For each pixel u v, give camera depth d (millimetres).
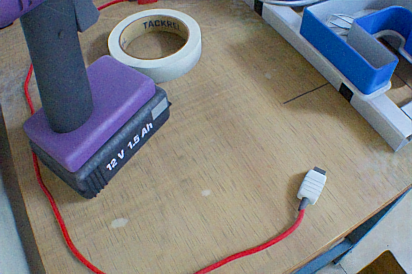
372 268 902
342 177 324
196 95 379
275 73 398
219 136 349
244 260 281
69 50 231
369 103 345
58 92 245
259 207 307
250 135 350
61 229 292
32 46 216
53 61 227
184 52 382
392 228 1098
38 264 322
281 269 276
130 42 427
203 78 393
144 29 431
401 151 340
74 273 271
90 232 292
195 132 352
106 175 305
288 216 302
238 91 382
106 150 292
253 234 293
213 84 388
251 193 315
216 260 281
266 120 361
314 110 368
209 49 420
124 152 313
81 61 250
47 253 280
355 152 339
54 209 298
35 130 275
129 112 298
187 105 371
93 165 285
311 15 360
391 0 410
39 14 198
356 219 300
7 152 396
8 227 289
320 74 398
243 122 359
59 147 266
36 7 194
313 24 364
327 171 327
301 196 306
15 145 341
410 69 408
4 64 411
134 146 323
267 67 403
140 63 372
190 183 320
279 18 420
